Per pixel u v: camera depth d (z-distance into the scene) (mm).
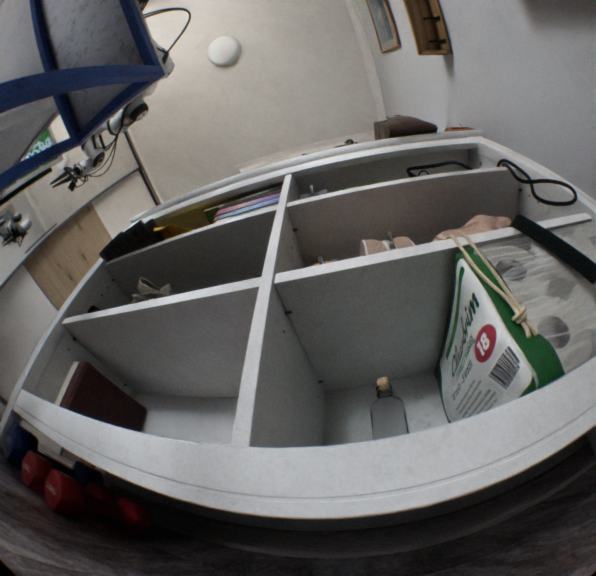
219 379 488
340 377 466
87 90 431
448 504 277
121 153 1936
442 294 329
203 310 355
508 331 177
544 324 175
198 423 503
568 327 150
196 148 2235
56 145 422
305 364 400
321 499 123
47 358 353
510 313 188
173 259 575
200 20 1408
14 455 140
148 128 2051
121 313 372
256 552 273
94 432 184
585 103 223
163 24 1367
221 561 187
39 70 344
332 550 263
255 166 2327
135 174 2198
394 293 328
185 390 541
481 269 235
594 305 146
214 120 2070
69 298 481
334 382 479
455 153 631
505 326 182
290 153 2274
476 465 107
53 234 1226
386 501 110
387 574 140
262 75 1819
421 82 1059
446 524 243
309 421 348
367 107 1989
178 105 1940
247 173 709
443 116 994
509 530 139
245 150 2273
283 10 1410
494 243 274
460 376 269
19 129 482
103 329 409
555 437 90
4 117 265
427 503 100
